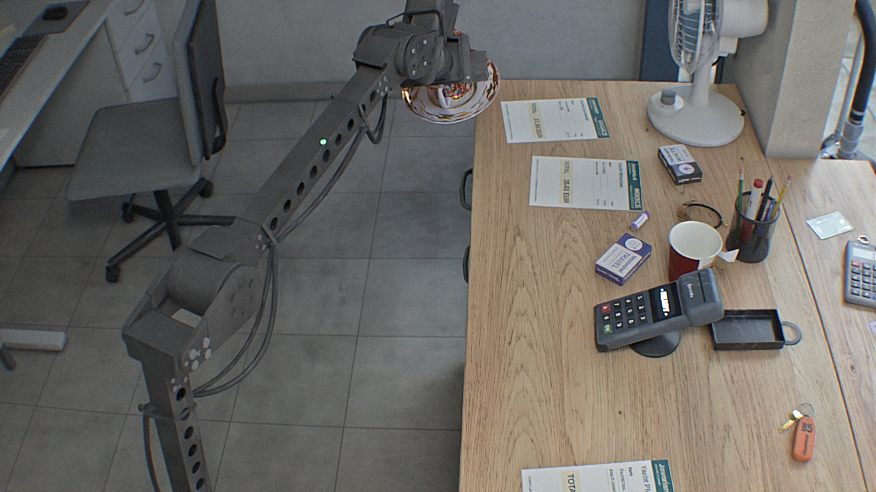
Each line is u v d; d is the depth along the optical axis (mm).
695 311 1189
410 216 2876
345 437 2241
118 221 2948
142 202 3018
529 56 3244
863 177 1545
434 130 3229
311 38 3237
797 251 1406
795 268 1376
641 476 1108
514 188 1565
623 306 1270
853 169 1564
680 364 1247
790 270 1373
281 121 3335
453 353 2437
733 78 1823
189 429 847
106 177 2385
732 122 1655
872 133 3118
